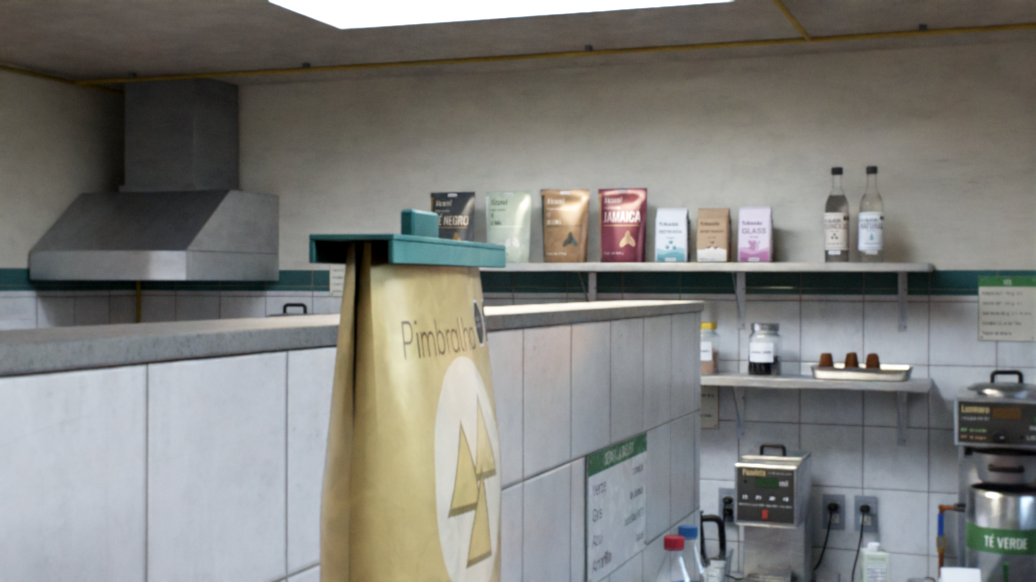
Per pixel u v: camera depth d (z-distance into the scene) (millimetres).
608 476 2073
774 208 4349
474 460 716
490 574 747
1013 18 3728
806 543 4130
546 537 1814
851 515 4271
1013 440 3659
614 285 4539
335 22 3849
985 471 3753
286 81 4931
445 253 701
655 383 2366
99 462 923
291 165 4970
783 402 4343
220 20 3783
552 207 4469
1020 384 3750
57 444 883
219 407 1062
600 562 2035
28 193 4657
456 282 736
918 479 4199
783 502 3964
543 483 1801
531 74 4638
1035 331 4072
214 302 5090
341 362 640
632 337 2221
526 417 1736
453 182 4743
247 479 1102
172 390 1003
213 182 4878
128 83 4859
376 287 638
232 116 4994
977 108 4131
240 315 5051
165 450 995
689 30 3906
